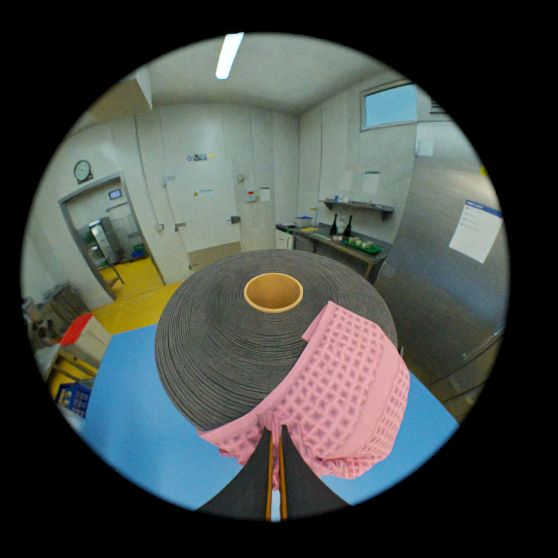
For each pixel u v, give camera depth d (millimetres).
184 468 141
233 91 984
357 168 1338
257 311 142
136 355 412
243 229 2570
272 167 2125
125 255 3784
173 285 2390
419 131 249
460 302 320
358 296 151
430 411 164
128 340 468
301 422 55
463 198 220
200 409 64
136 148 1082
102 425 149
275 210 2637
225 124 1426
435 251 417
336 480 115
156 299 2029
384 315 121
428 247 447
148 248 1925
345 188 1631
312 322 122
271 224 2774
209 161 1663
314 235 1740
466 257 275
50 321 604
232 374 87
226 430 50
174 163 1473
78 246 1207
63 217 860
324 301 150
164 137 1189
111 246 3289
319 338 98
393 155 876
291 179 2396
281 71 662
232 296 166
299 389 73
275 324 127
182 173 1543
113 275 3008
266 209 2545
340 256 2153
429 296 481
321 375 77
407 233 536
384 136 838
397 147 791
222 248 2480
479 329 214
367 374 67
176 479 109
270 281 213
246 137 1664
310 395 68
